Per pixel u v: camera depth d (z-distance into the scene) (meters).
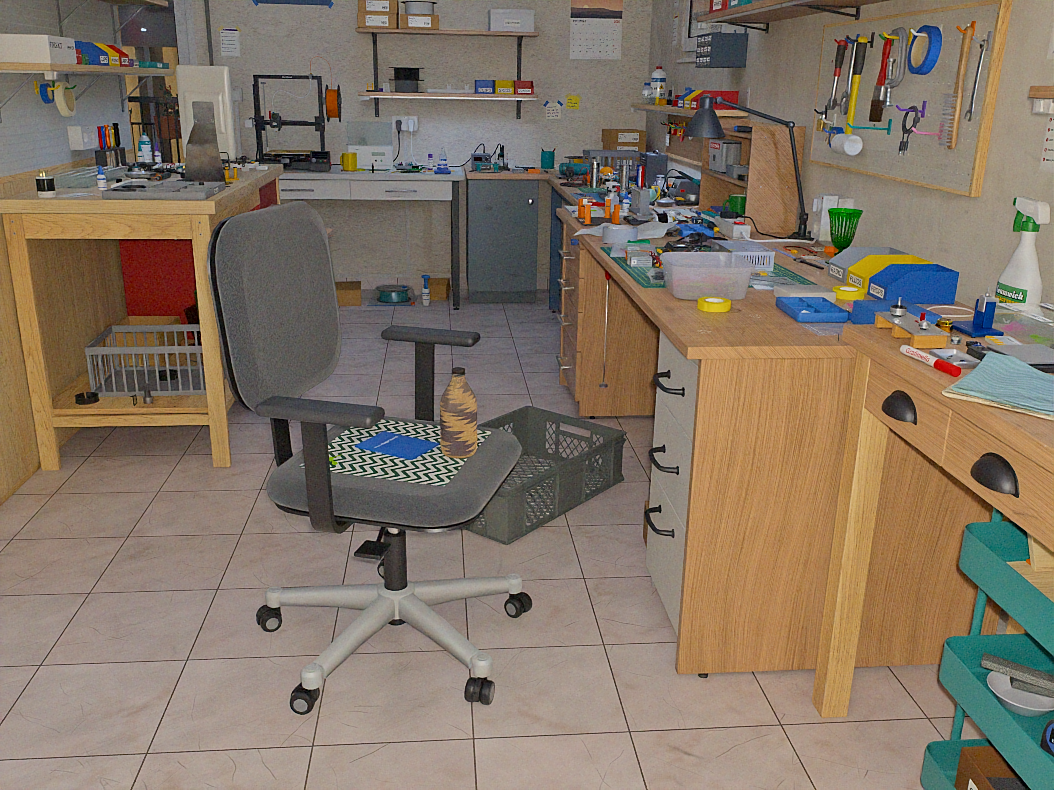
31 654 2.092
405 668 2.066
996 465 1.285
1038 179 1.969
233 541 2.619
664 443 2.167
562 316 3.755
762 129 3.143
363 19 5.135
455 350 4.526
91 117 3.561
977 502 1.976
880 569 2.005
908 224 2.516
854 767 1.790
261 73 5.389
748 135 3.191
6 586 2.368
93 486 2.954
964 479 1.387
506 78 5.518
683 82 4.790
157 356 3.426
